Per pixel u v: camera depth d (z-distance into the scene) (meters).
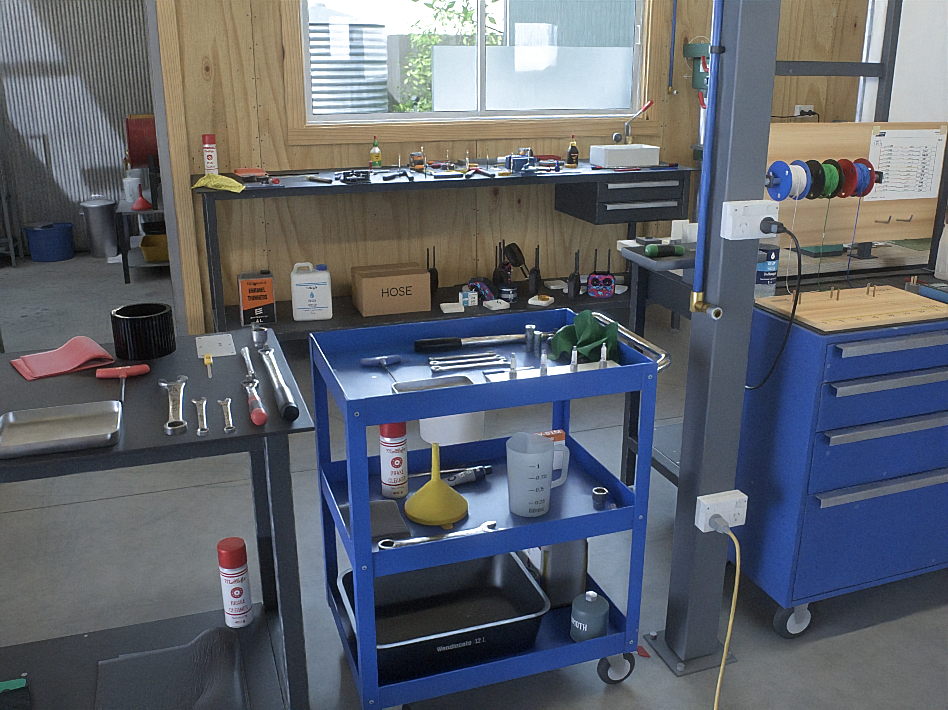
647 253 2.100
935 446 2.232
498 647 2.065
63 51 6.652
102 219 6.821
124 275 6.089
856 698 2.116
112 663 1.892
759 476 2.275
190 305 4.694
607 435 3.639
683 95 5.302
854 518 2.210
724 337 1.977
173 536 2.857
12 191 6.784
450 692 1.965
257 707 1.782
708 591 2.198
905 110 2.612
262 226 4.714
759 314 2.205
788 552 2.189
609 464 3.378
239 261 4.730
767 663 2.249
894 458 2.193
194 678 1.851
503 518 2.037
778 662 2.252
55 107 6.749
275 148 4.615
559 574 2.230
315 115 4.701
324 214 4.806
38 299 5.712
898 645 2.310
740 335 1.990
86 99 6.805
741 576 2.637
